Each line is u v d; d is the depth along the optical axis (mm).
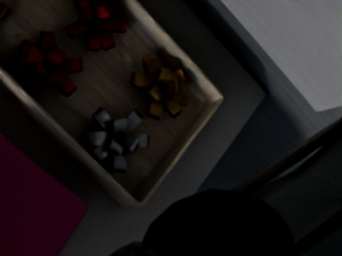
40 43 443
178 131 499
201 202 74
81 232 451
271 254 70
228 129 528
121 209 470
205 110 501
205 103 513
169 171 460
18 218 406
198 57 523
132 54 488
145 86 474
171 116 498
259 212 73
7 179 406
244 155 676
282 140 606
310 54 400
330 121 533
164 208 487
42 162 445
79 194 455
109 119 456
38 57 437
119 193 447
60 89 446
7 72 411
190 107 507
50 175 422
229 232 70
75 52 465
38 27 453
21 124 441
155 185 453
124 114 478
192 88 510
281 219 75
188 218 73
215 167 743
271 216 74
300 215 76
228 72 536
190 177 503
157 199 486
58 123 451
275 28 403
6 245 399
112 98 475
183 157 502
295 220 76
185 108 505
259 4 395
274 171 83
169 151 489
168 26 513
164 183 491
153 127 488
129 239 469
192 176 504
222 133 524
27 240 407
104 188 460
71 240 447
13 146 412
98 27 464
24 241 406
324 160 82
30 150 442
